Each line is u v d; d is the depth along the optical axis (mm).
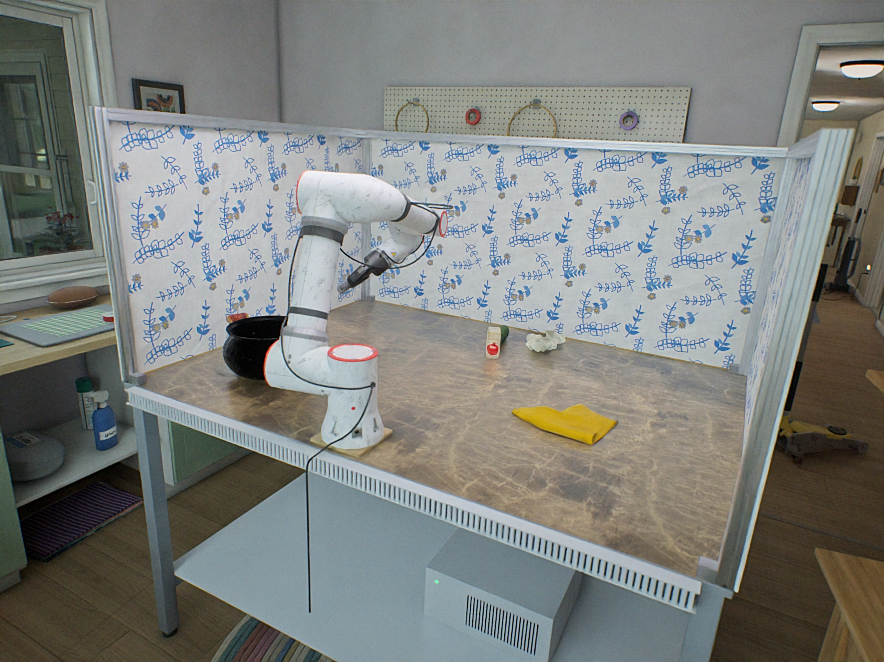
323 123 3337
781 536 2617
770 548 2531
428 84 2974
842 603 1146
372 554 2011
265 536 2073
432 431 1458
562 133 2692
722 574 975
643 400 1713
